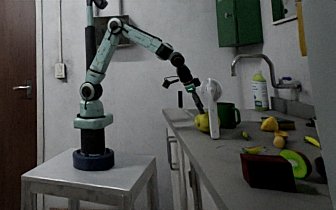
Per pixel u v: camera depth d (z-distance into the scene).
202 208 1.012
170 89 2.271
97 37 2.328
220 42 2.122
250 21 1.815
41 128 2.388
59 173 1.100
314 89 0.463
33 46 2.481
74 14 2.449
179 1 2.324
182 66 1.055
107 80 2.354
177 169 1.335
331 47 0.421
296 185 0.629
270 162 0.607
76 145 2.344
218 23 2.149
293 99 1.511
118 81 2.339
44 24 2.482
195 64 2.260
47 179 1.053
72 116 2.371
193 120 1.351
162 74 2.291
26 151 2.405
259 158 0.628
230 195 0.574
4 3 2.559
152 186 1.239
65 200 2.319
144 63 2.320
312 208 0.536
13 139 2.432
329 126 0.438
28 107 2.438
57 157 1.300
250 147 0.829
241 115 1.646
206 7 2.287
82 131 1.176
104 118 1.178
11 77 2.485
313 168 0.732
